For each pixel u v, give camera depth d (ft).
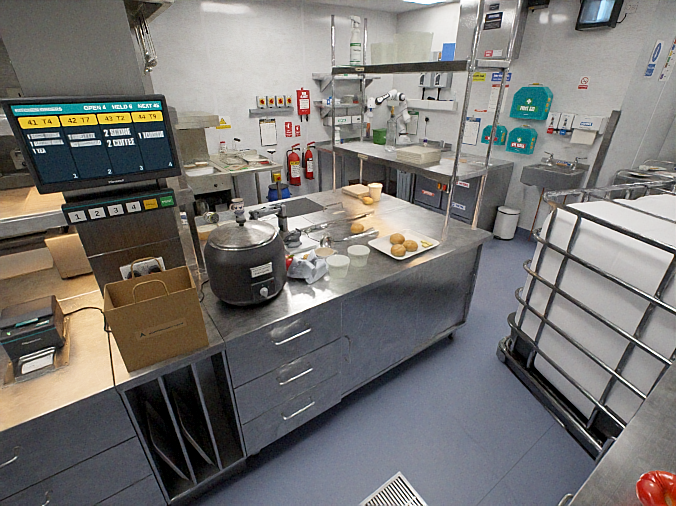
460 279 7.245
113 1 3.199
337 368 5.666
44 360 3.712
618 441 2.911
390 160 7.146
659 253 4.530
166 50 11.394
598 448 5.487
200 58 12.039
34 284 5.176
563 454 5.770
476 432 6.134
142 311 3.420
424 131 16.351
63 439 3.446
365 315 5.693
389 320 6.161
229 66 12.664
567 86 11.079
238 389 4.563
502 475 5.466
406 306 6.308
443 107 14.759
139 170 3.612
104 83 3.387
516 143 12.529
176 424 4.212
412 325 6.691
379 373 6.653
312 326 4.927
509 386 7.052
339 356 5.571
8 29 2.894
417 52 15.498
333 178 9.202
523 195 13.211
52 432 3.355
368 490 5.271
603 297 5.230
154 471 4.295
